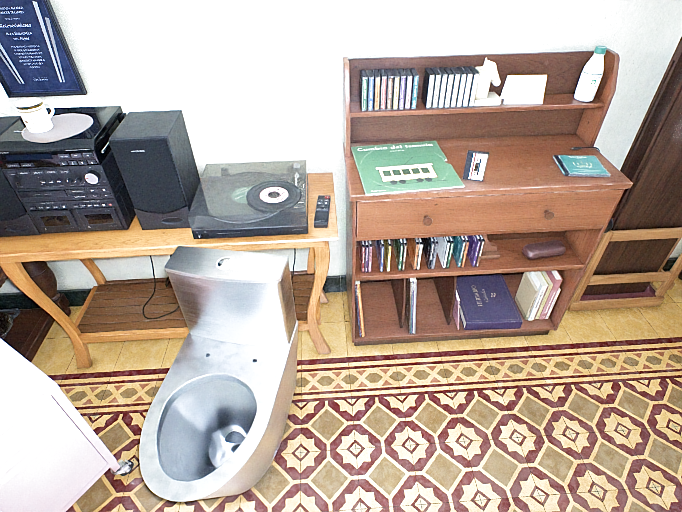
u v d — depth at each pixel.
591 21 1.409
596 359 1.821
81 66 1.400
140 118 1.320
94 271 1.858
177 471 1.210
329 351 1.851
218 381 1.373
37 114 1.224
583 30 1.426
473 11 1.368
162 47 1.378
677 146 1.522
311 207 1.510
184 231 1.416
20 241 1.387
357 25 1.373
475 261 1.607
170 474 1.178
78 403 1.696
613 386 1.724
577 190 1.379
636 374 1.764
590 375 1.763
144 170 1.278
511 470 1.486
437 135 1.605
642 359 1.819
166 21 1.331
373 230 1.437
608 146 1.715
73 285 2.015
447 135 1.607
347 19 1.360
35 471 1.159
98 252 1.399
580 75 1.492
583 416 1.630
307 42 1.396
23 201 1.320
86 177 1.262
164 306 1.810
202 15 1.327
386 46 1.419
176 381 1.311
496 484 1.452
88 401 1.702
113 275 1.990
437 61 1.431
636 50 1.479
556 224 1.470
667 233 1.754
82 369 1.815
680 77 1.445
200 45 1.382
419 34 1.402
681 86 1.401
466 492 1.434
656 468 1.485
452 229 1.455
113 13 1.308
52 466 1.201
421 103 1.483
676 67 1.422
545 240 1.735
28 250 1.352
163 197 1.342
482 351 1.859
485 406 1.666
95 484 1.467
